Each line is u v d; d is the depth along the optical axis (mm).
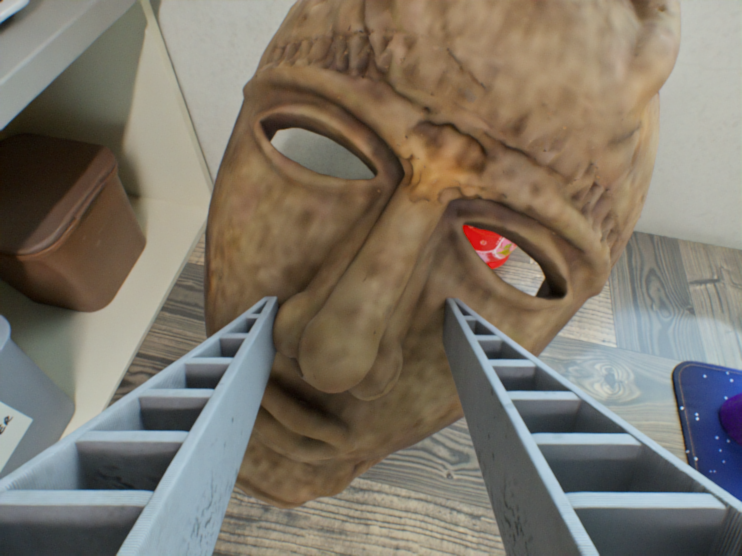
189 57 663
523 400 87
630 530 63
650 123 138
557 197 128
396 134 125
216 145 797
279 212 147
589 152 120
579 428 88
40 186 637
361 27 122
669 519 62
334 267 135
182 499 67
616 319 472
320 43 135
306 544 347
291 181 144
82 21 449
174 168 816
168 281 791
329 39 133
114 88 693
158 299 770
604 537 63
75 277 664
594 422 84
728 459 391
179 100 696
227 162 170
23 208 613
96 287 711
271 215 148
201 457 74
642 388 429
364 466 186
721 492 63
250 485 170
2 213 606
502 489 83
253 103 161
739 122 580
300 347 120
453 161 128
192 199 880
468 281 144
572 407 87
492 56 111
